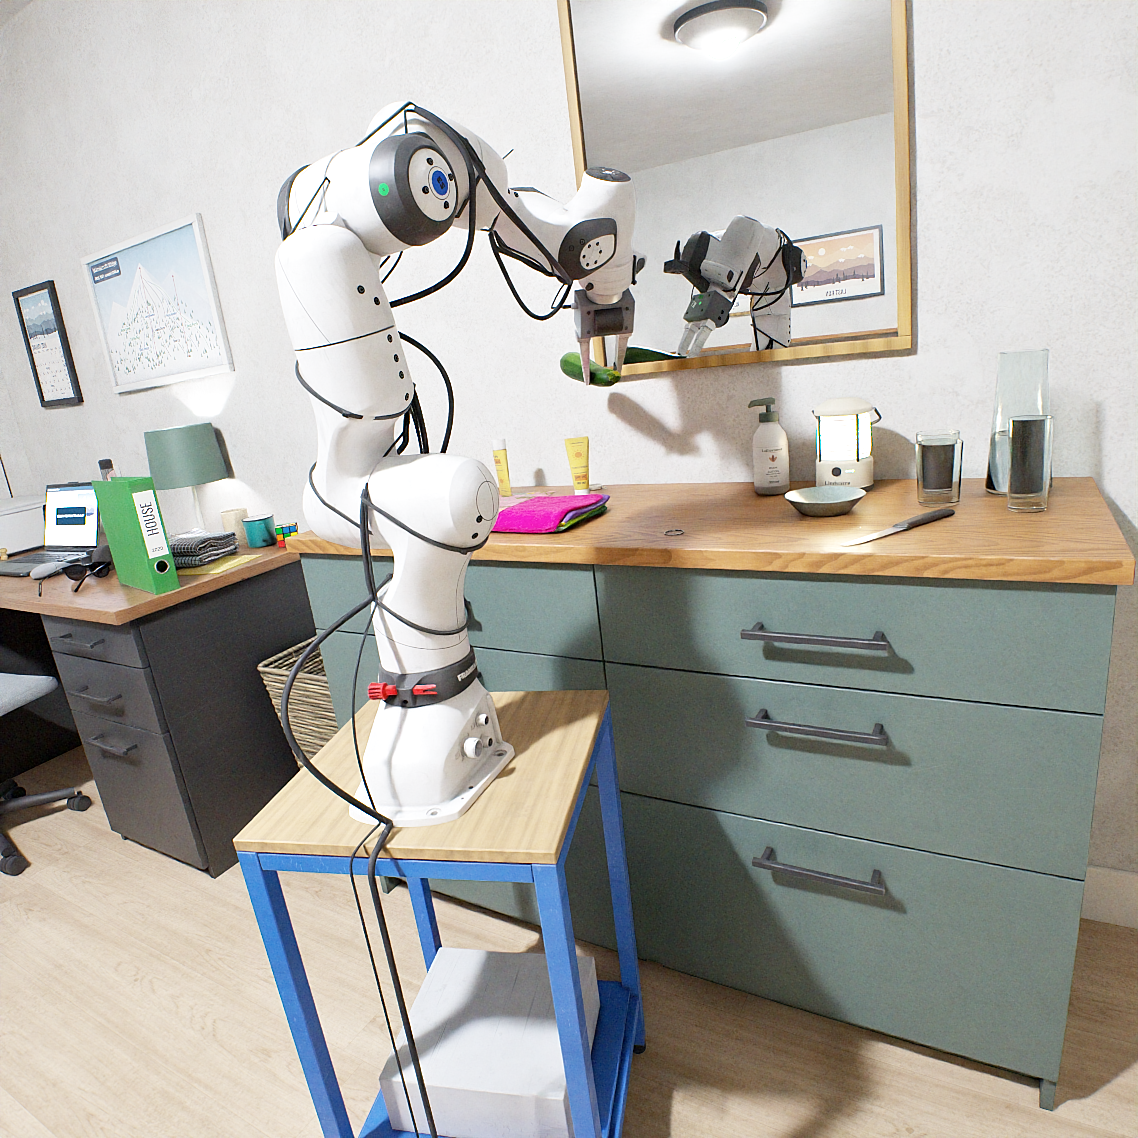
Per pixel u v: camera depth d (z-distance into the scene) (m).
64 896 1.855
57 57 2.174
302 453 2.134
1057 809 0.925
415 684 0.860
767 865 1.117
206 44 1.872
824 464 1.275
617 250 1.142
